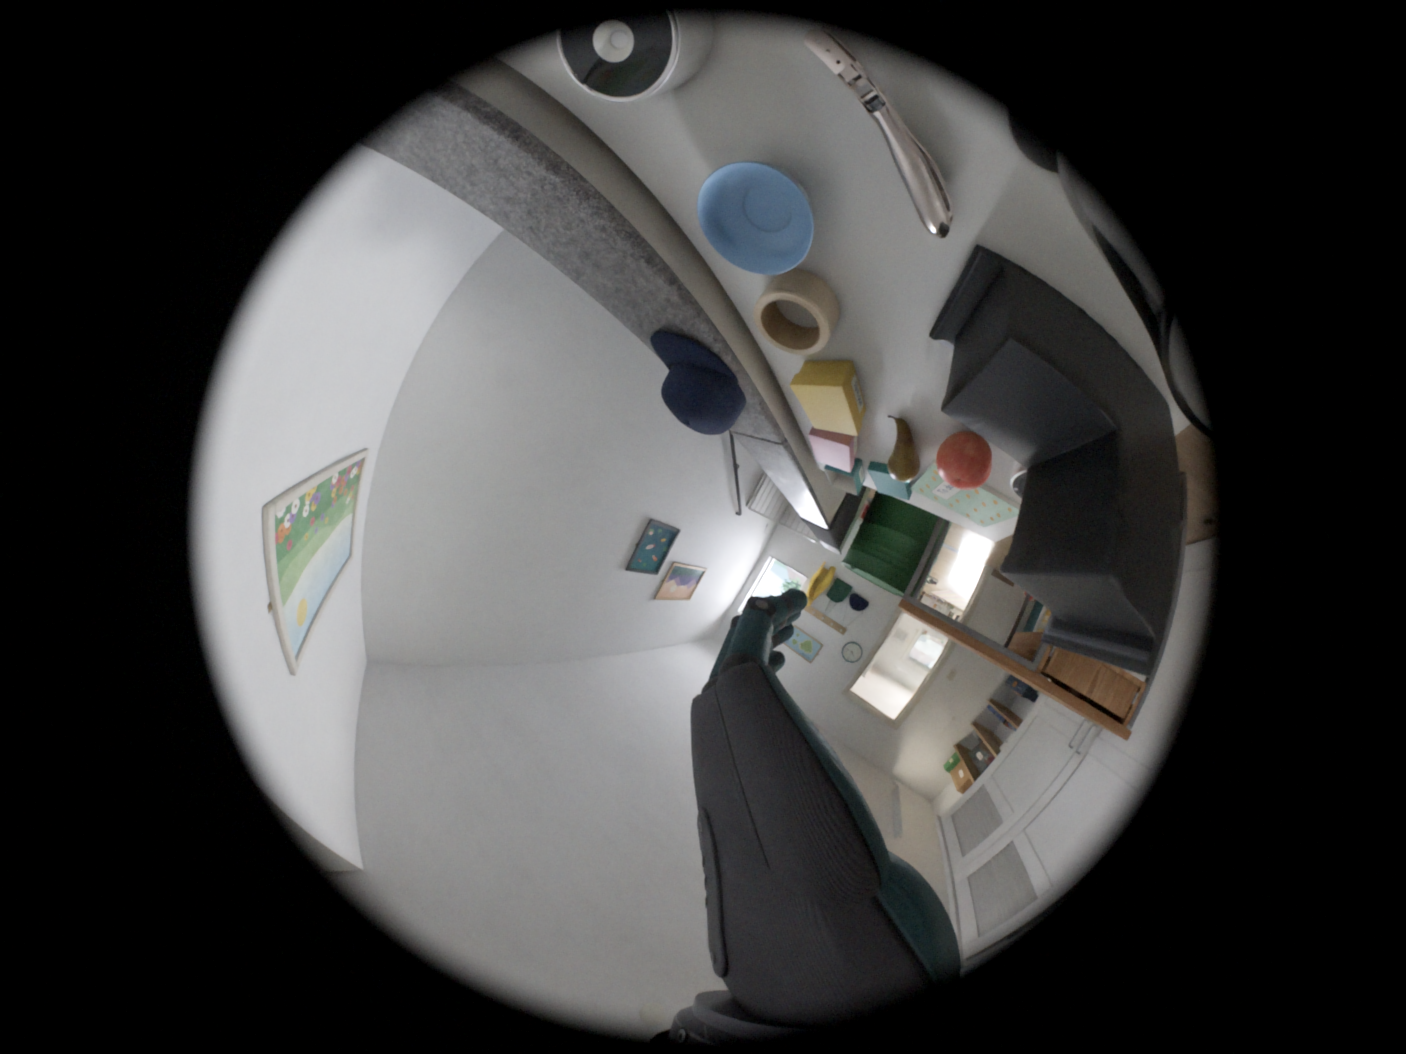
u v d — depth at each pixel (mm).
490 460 932
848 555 1510
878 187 69
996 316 71
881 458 450
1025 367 64
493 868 302
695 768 56
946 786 1300
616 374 1185
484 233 387
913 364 212
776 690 56
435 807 371
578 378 1062
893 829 1012
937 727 1651
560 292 790
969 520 405
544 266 678
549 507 1246
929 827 979
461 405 743
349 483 376
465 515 928
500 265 560
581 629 1753
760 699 53
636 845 698
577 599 1624
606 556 1665
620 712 1563
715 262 216
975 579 2366
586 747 1151
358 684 471
